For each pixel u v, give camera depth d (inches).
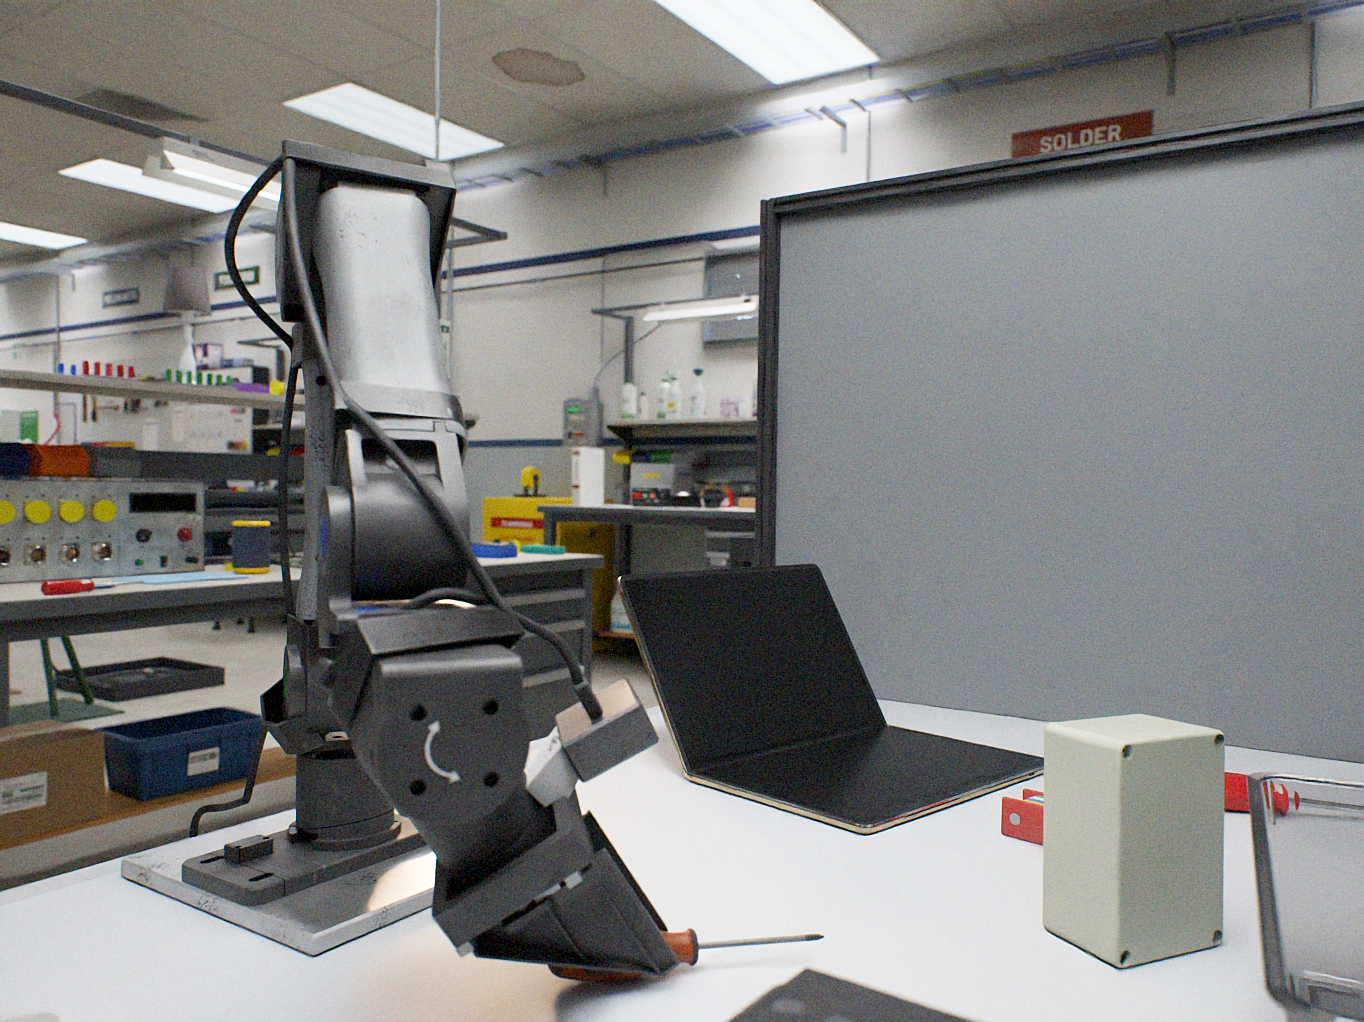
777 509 52.23
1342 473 38.80
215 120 238.87
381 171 22.38
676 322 215.95
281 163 21.76
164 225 338.39
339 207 21.83
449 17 184.97
